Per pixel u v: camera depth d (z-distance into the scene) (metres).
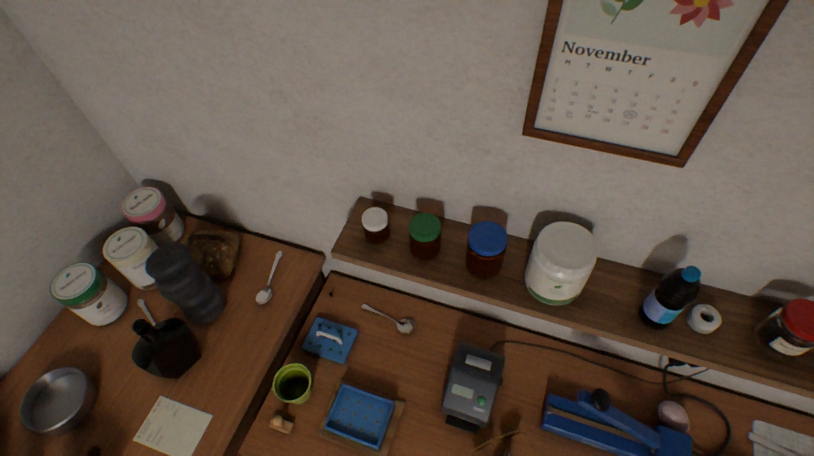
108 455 1.058
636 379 1.203
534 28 0.624
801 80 0.562
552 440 1.128
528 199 0.891
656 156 0.693
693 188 0.740
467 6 0.632
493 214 0.963
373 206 1.056
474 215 0.987
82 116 1.212
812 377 0.800
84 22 0.928
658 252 0.884
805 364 0.813
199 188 1.321
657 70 0.599
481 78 0.714
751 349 0.832
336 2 0.697
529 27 0.626
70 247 1.275
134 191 1.315
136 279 1.251
